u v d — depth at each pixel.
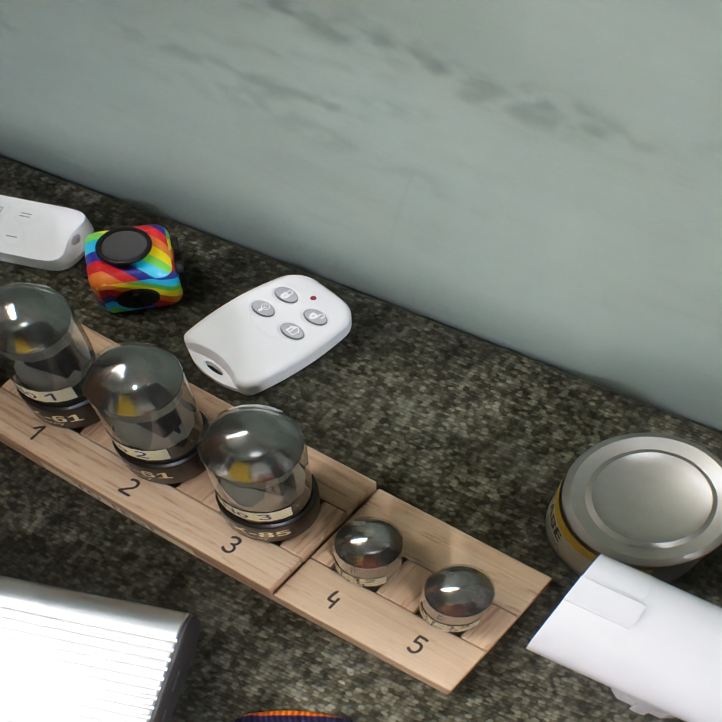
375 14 0.331
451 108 0.358
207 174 0.474
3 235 0.507
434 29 0.325
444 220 0.423
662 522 0.409
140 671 0.392
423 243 0.446
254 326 0.481
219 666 0.424
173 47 0.395
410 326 0.497
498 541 0.449
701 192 0.339
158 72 0.415
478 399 0.480
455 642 0.413
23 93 0.479
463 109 0.355
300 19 0.349
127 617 0.402
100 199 0.531
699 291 0.389
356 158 0.411
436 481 0.462
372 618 0.418
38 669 0.392
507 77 0.331
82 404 0.429
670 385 0.461
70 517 0.454
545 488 0.460
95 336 0.469
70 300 0.504
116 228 0.477
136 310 0.501
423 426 0.474
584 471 0.417
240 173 0.460
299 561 0.423
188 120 0.439
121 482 0.437
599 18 0.291
